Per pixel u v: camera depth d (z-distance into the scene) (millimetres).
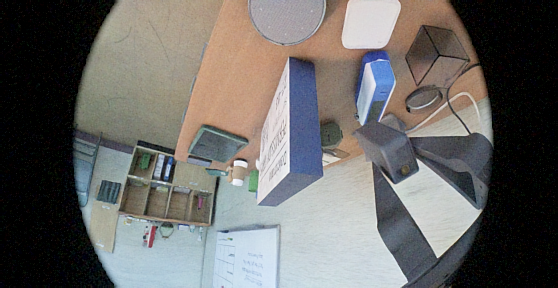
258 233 1463
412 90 455
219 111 550
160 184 2416
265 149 516
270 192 396
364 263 713
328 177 999
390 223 103
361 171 837
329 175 997
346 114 554
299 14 275
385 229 103
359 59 384
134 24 1035
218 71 419
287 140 313
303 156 299
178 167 2575
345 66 402
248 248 1547
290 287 1032
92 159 2228
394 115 544
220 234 2246
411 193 633
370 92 360
